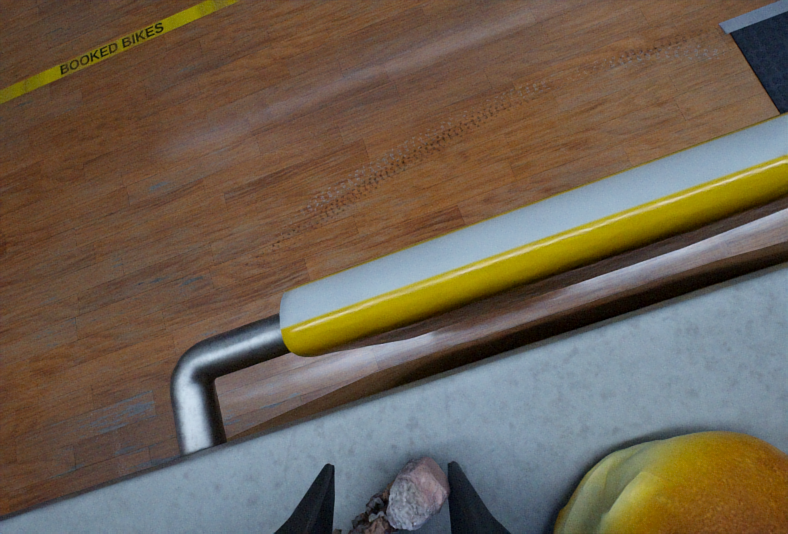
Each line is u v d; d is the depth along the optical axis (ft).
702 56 3.410
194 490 0.527
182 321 3.719
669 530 0.347
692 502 0.351
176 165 4.051
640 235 0.744
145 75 4.330
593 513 0.416
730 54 3.375
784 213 3.084
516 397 0.485
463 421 0.490
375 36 3.961
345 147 3.786
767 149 0.716
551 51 3.636
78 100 4.414
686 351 0.466
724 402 0.450
